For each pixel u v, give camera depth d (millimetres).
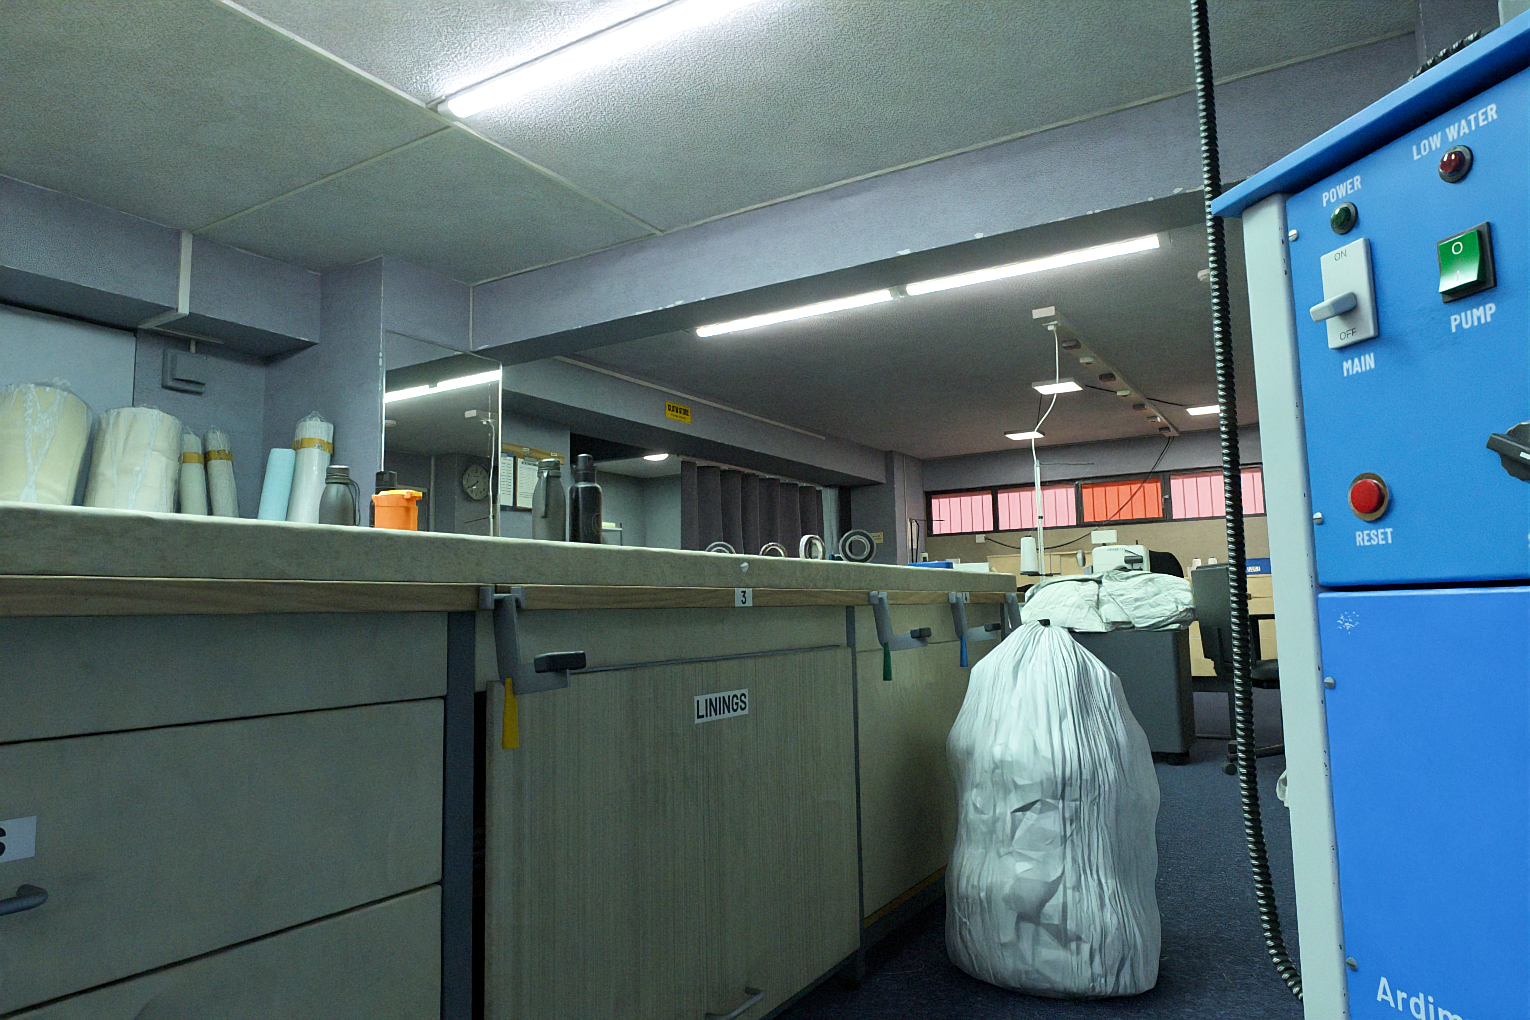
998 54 2794
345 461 4234
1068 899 1749
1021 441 9436
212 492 4235
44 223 3481
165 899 800
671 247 4024
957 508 10270
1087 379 6885
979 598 2467
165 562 794
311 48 2659
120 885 772
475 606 1044
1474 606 541
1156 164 3036
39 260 3458
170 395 4227
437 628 1064
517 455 5936
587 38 2673
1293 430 670
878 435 8938
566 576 1204
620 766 1282
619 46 2638
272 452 4084
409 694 1026
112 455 3804
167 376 4171
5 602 676
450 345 4509
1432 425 569
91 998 748
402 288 4297
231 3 2466
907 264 3565
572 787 1200
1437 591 565
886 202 3521
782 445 8036
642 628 1372
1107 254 4297
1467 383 548
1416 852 575
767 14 2583
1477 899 537
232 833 853
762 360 6170
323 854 926
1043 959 1762
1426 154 573
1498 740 527
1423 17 2544
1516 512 520
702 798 1436
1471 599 543
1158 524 9124
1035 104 3079
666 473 11072
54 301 3746
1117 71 2896
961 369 6517
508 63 2785
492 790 1096
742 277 3824
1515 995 515
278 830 889
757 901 1540
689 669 1432
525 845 1126
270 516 3984
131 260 3732
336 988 926
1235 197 707
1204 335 5805
